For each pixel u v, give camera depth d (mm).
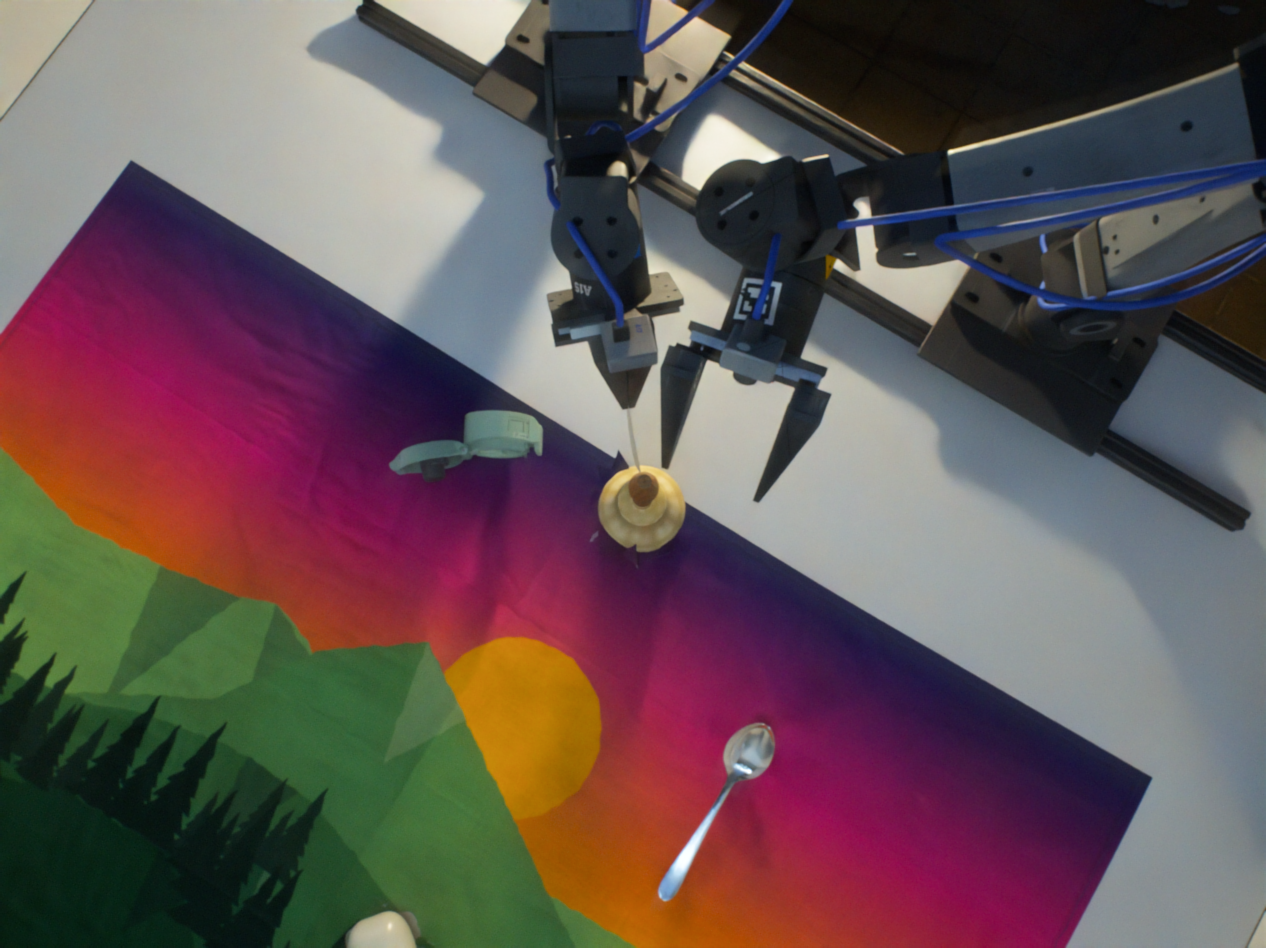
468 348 1029
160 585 988
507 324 1033
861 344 1030
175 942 934
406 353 1027
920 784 958
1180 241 743
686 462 1010
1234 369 1018
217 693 971
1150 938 936
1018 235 683
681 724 967
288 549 994
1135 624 984
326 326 1032
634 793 956
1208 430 1016
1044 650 979
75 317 1033
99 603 985
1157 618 985
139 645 978
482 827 951
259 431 1014
